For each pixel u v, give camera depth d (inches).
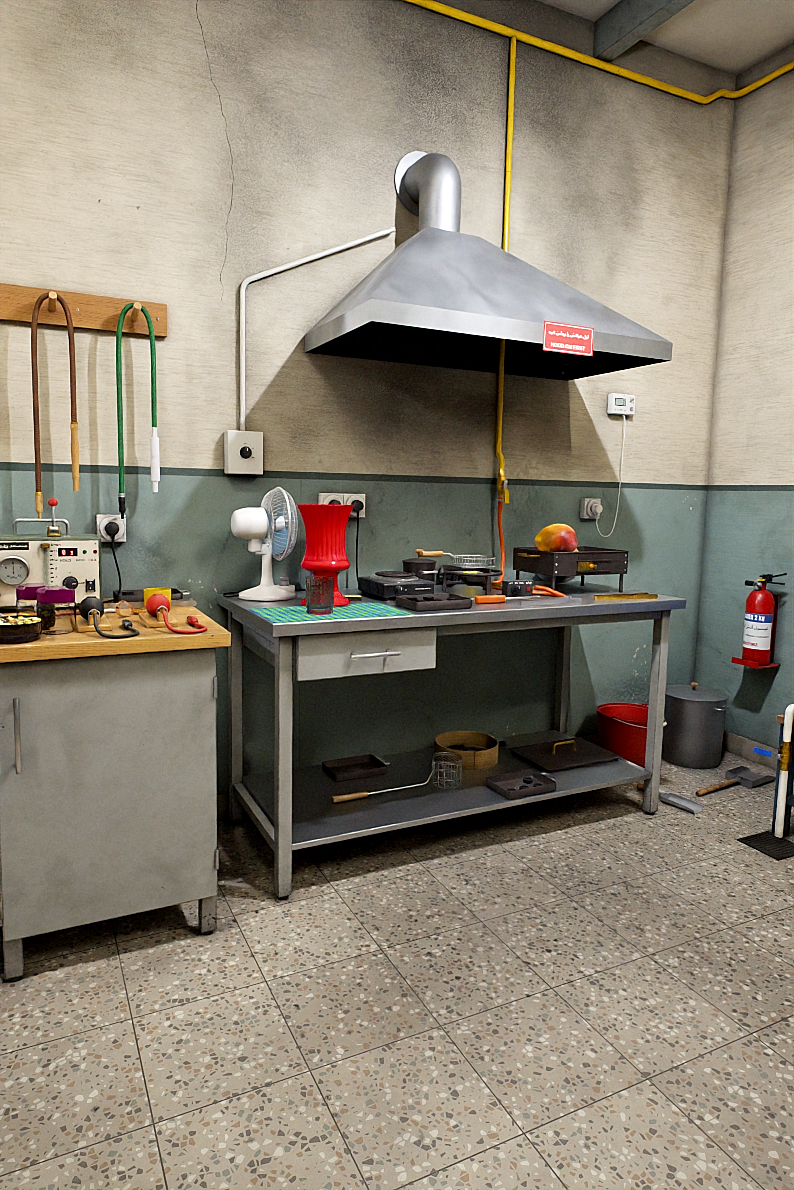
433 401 110.00
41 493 85.87
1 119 82.46
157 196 90.35
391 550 109.74
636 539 130.65
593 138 117.18
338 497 103.35
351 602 92.71
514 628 92.27
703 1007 66.45
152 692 69.65
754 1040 62.50
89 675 67.02
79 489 90.21
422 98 103.89
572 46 113.60
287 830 81.60
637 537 130.70
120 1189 48.07
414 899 83.23
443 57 104.57
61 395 88.19
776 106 122.03
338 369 102.96
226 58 92.01
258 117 94.50
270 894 83.66
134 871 70.80
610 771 106.21
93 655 66.20
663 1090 57.02
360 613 83.99
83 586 82.46
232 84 92.66
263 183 95.69
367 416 105.65
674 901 83.90
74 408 86.44
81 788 67.82
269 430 99.68
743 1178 49.74
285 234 97.67
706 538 137.39
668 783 118.79
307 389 101.35
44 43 83.44
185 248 92.43
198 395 95.11
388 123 102.13
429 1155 51.00
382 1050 60.54
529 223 113.79
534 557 105.28
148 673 69.29
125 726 68.92
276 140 95.79
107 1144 51.35
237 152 93.86
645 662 134.93
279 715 79.67
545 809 107.94
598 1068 59.09
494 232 111.32
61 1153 50.58
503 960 72.60
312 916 79.48
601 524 126.78
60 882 67.94
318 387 102.00
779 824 97.65
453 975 70.18
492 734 121.66
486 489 115.82
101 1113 53.89
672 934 77.52
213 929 75.77
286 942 74.80
